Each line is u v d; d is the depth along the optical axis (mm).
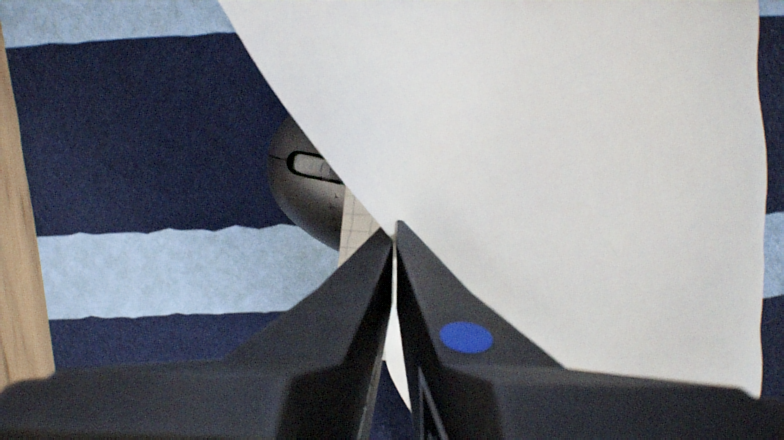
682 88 119
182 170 160
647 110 120
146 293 166
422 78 111
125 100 157
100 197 161
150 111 157
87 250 164
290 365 54
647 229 125
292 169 153
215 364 52
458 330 67
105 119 158
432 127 114
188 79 155
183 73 155
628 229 125
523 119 118
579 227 124
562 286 128
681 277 130
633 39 117
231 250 164
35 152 159
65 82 156
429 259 91
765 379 169
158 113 157
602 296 130
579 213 123
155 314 167
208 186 160
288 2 95
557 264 126
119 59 155
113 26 153
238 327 168
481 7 113
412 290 81
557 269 127
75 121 158
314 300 76
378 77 106
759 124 129
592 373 51
